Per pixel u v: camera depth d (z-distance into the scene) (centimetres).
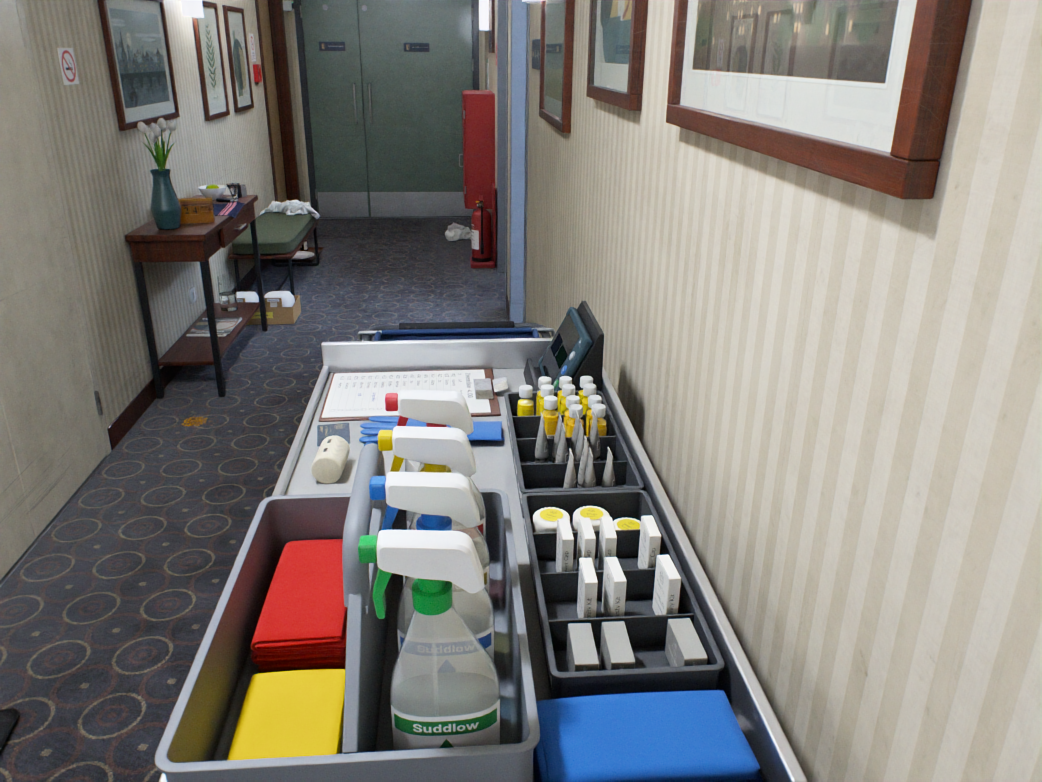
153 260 369.0
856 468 72.4
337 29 756.6
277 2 710.9
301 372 427.8
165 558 270.5
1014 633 52.2
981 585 55.4
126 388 360.5
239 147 563.5
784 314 87.4
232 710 79.5
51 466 290.8
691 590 90.7
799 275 83.4
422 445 78.7
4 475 260.4
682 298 126.1
